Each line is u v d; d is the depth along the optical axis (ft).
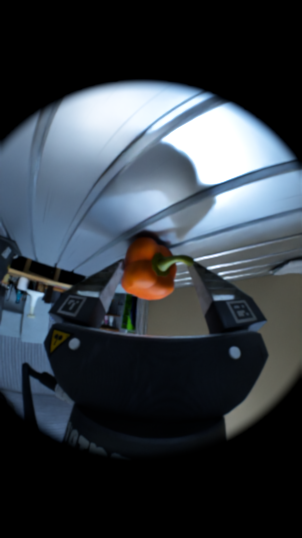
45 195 0.236
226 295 0.256
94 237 0.470
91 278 0.329
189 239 0.469
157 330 1.448
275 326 0.558
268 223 0.250
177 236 0.430
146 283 0.387
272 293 0.665
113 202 0.292
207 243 0.447
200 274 0.318
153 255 0.408
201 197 0.257
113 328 8.877
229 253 0.497
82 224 0.384
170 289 0.400
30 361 4.489
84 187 0.236
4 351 3.357
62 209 0.302
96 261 0.746
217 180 0.188
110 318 8.761
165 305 1.497
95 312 0.230
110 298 0.318
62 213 0.320
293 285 0.520
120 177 0.216
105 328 8.429
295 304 0.469
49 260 0.780
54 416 2.610
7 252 0.454
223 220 0.305
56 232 0.425
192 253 0.548
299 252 0.317
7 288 1.895
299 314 0.415
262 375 0.455
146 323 1.578
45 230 0.404
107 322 9.250
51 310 0.212
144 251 0.387
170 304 1.449
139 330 1.502
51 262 0.825
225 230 0.360
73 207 0.300
